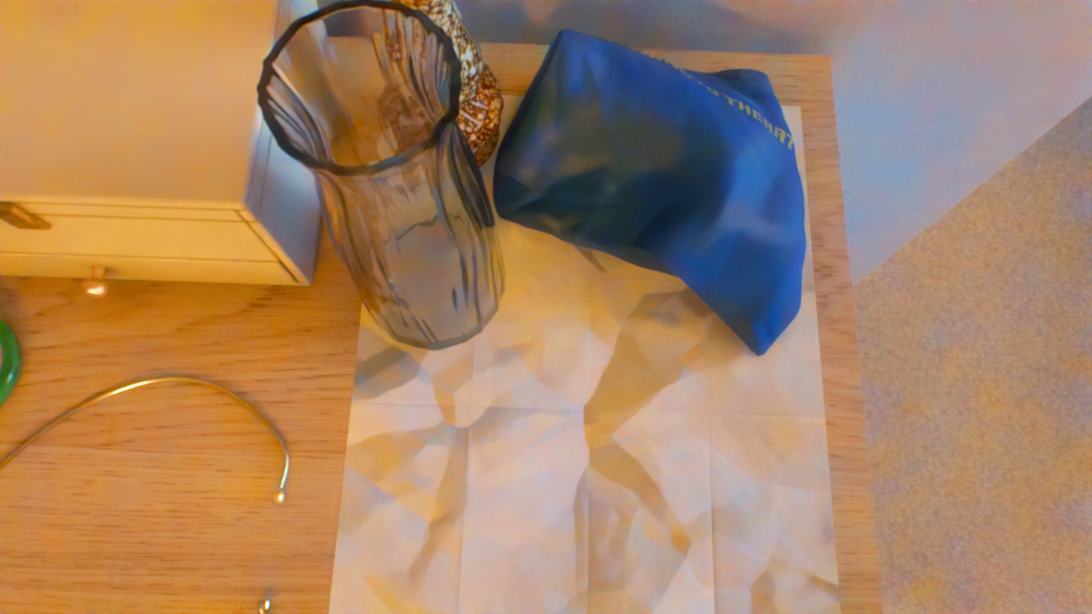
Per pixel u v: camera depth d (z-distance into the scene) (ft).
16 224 1.172
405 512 1.341
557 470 1.368
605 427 1.393
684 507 1.354
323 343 1.430
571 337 1.443
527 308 1.458
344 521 1.334
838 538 1.345
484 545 1.327
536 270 1.482
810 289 1.483
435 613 1.292
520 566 1.318
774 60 1.639
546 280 1.476
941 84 1.873
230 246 1.271
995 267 4.516
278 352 1.423
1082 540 4.057
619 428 1.393
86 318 1.434
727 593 1.312
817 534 1.345
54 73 1.175
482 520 1.340
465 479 1.360
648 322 1.455
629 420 1.398
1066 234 4.591
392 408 1.395
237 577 1.303
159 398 1.392
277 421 1.384
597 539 1.334
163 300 1.448
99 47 1.191
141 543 1.316
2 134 1.142
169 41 1.197
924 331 4.387
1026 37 1.695
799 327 1.459
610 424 1.395
